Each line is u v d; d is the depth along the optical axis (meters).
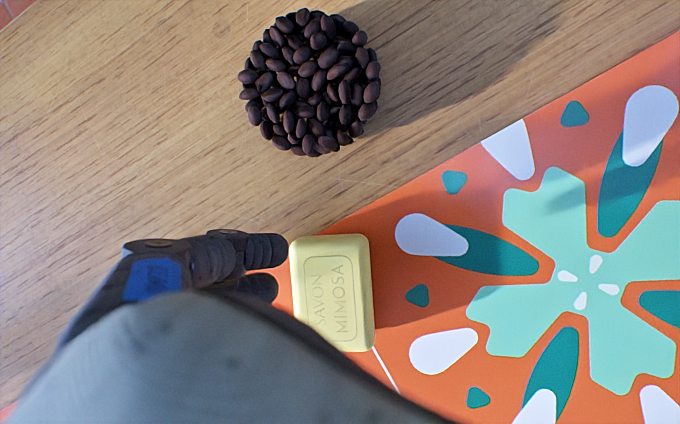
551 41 0.139
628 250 0.139
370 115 0.133
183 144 0.166
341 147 0.155
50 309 0.185
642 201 0.137
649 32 0.134
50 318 0.186
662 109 0.133
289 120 0.136
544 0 0.138
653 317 0.140
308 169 0.158
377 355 0.159
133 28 0.165
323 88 0.140
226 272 0.094
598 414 0.147
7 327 0.191
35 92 0.175
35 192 0.180
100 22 0.167
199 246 0.086
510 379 0.151
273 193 0.162
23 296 0.187
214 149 0.164
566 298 0.144
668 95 0.133
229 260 0.094
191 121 0.164
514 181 0.143
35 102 0.176
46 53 0.172
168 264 0.064
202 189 0.167
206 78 0.161
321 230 0.160
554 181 0.141
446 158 0.149
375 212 0.153
